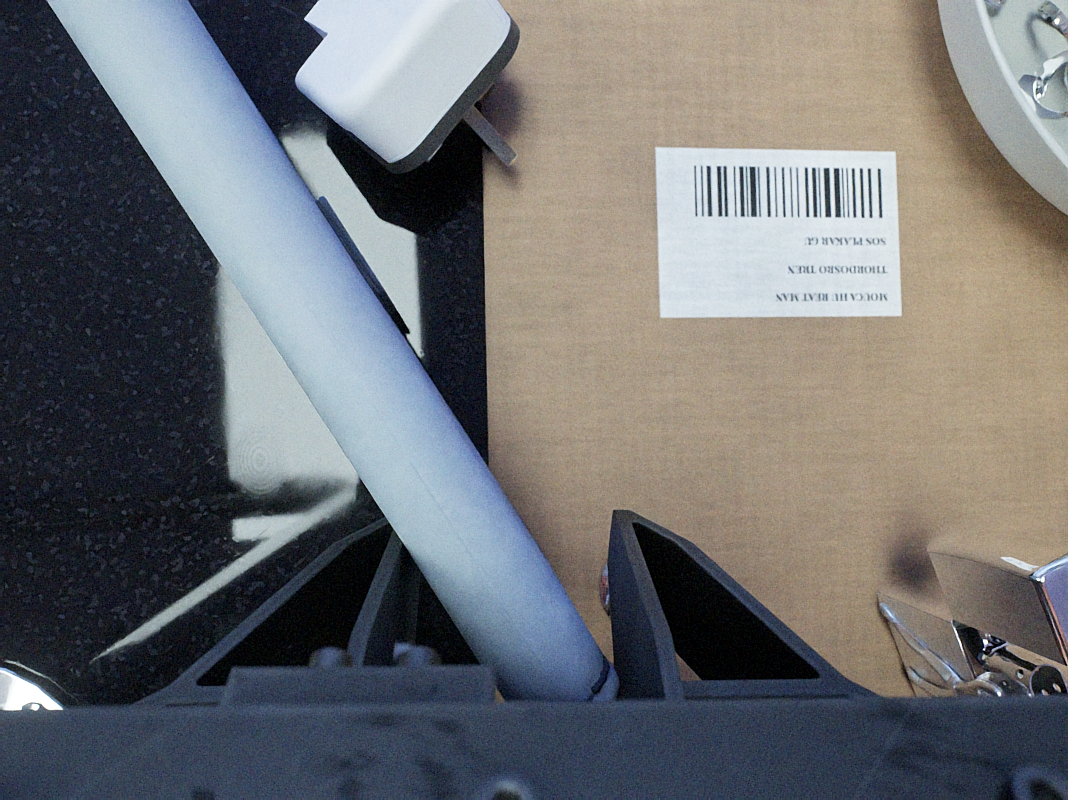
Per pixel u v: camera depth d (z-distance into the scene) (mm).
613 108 210
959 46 197
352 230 205
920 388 218
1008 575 151
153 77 103
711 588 109
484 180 206
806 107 217
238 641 97
